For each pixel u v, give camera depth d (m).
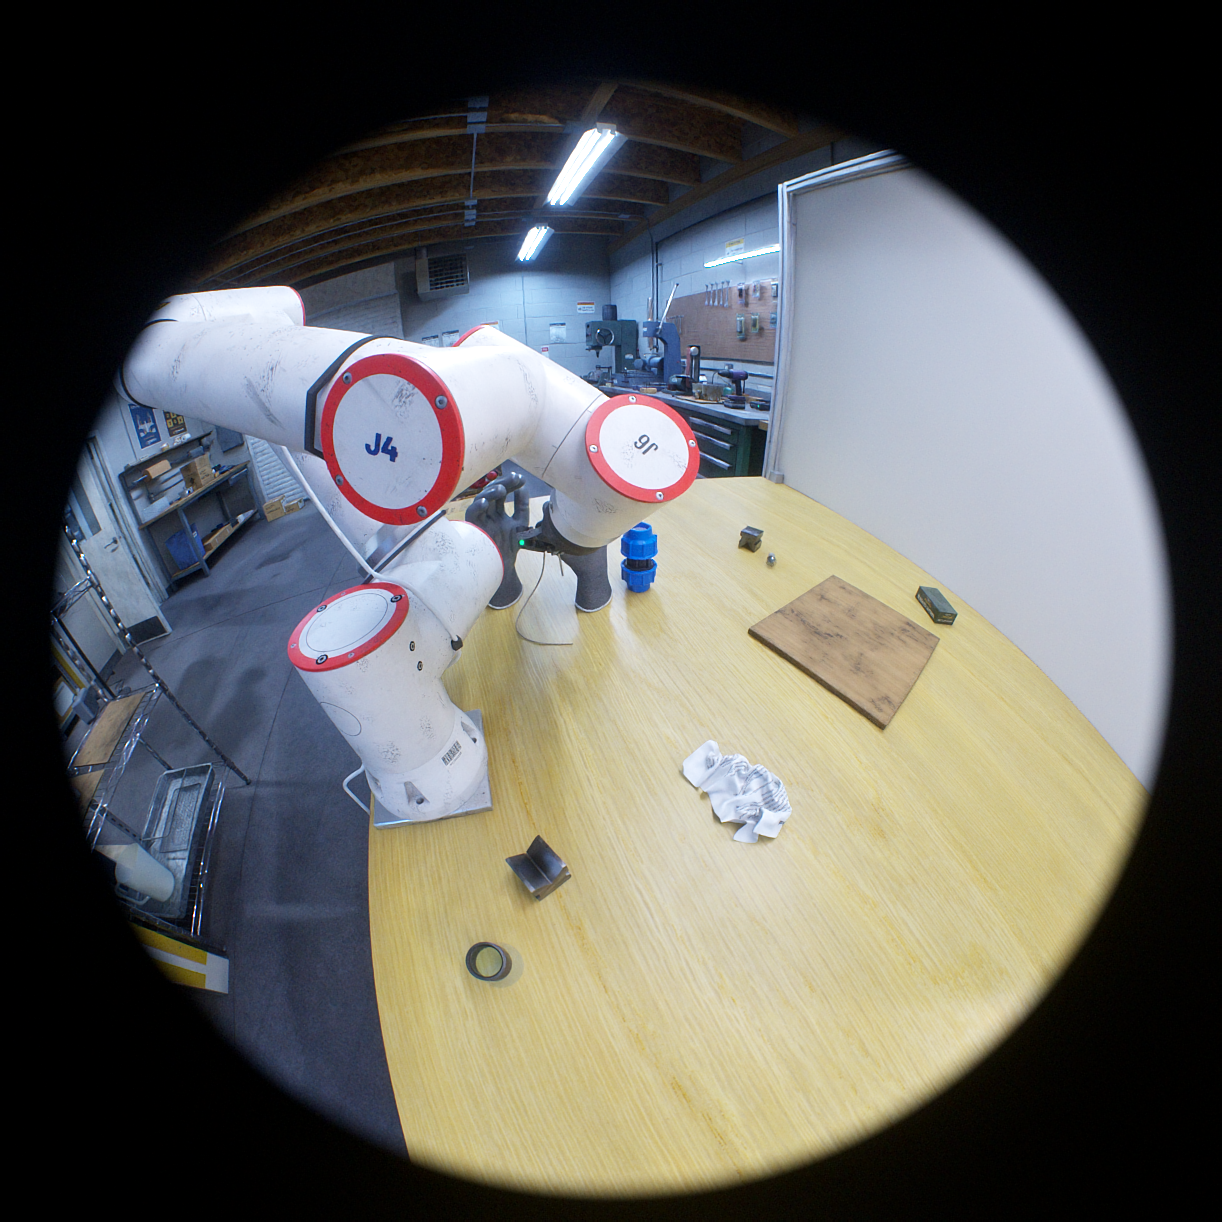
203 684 1.501
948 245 0.336
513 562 0.654
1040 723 0.397
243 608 2.123
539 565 0.781
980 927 0.214
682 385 2.445
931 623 0.614
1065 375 0.271
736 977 0.245
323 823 1.020
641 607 0.660
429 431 0.130
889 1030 0.169
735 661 0.554
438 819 0.367
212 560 3.053
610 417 0.223
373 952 0.248
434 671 0.329
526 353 0.208
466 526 0.421
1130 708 0.276
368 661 0.251
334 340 0.126
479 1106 0.148
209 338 0.105
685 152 1.470
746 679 0.525
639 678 0.533
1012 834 0.281
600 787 0.407
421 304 3.325
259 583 2.407
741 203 1.494
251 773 1.123
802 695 0.497
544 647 0.587
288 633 1.856
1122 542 0.269
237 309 0.173
